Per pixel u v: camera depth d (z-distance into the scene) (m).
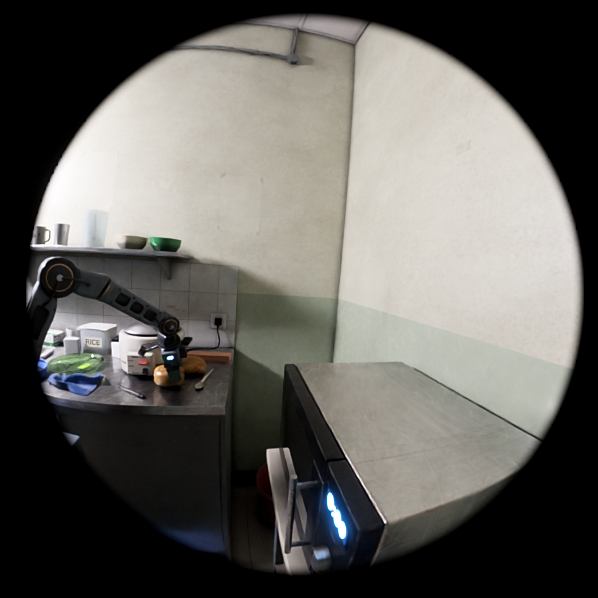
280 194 1.336
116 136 1.100
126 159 1.128
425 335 0.743
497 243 0.519
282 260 1.372
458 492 0.258
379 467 0.309
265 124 1.278
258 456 1.447
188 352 1.133
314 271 1.422
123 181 1.137
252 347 1.377
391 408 0.474
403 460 0.324
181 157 1.195
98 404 0.655
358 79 1.305
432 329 0.715
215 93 1.197
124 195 1.146
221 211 1.271
